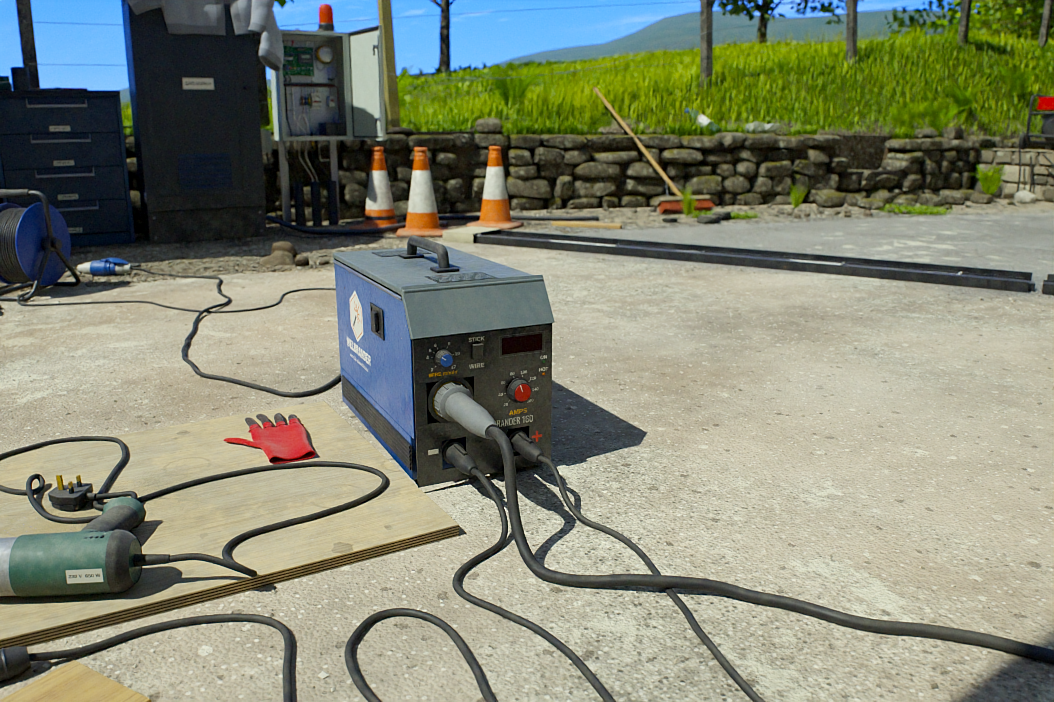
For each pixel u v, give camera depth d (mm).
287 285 2925
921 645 862
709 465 1347
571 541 1096
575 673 825
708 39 6602
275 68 4096
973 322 2377
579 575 983
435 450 1231
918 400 1673
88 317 2421
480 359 1223
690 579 959
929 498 1218
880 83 7556
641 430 1506
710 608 939
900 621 884
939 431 1496
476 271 1339
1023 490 1241
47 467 1279
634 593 971
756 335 2213
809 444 1436
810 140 6292
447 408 1182
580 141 5697
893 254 3734
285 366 1912
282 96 4445
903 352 2044
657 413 1597
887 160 6973
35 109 3731
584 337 2187
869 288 2897
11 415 1569
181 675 814
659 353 2031
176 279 3052
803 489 1254
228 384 1774
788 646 866
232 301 2649
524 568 1028
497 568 1027
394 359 1262
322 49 4608
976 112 8181
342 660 843
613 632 894
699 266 3354
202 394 1705
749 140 6059
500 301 1241
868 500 1214
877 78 7580
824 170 6391
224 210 4192
